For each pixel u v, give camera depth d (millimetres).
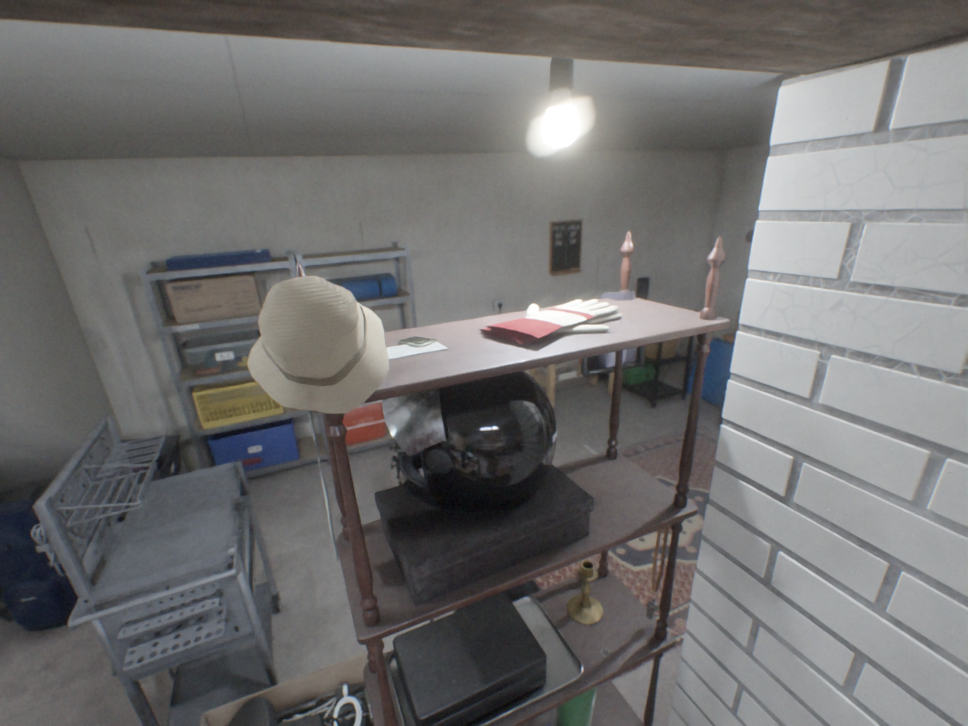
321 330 480
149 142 2322
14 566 2150
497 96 1736
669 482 3184
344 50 1139
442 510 817
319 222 3424
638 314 836
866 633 563
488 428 716
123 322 3145
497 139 2954
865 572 552
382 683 754
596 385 4892
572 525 832
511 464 736
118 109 1606
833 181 505
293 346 471
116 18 272
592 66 1405
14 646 2225
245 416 3292
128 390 3291
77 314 3030
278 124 2042
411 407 747
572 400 4565
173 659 1533
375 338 567
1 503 2633
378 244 3645
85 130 1935
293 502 3208
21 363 2312
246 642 2021
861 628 568
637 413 4220
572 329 737
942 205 427
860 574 558
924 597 501
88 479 1518
